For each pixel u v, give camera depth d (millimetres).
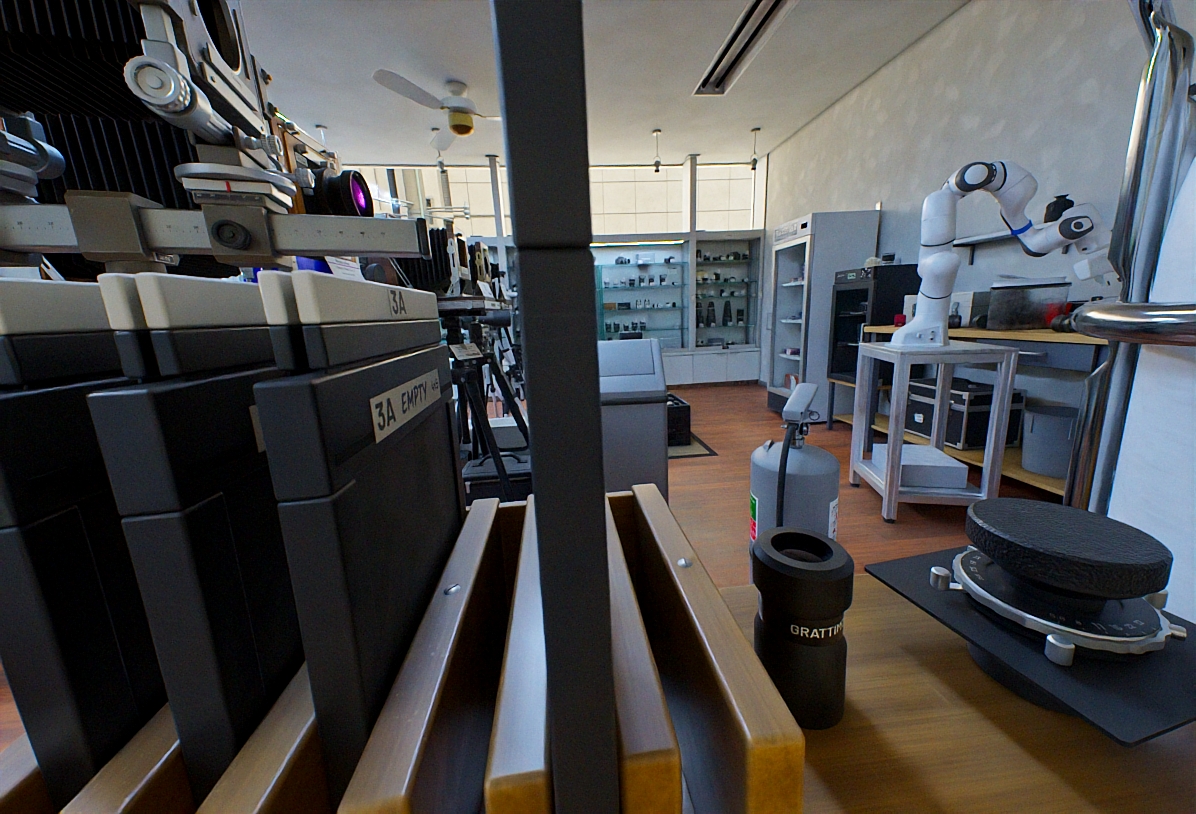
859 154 3406
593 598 80
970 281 2587
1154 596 192
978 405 2199
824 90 3430
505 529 236
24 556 95
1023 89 2270
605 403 1716
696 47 2771
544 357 70
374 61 2793
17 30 318
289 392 94
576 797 88
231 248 393
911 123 2933
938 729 182
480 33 2549
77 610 104
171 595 100
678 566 168
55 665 100
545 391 72
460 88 3064
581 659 82
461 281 1640
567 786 87
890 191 3126
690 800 159
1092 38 1986
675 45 2738
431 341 186
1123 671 169
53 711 102
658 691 115
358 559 110
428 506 171
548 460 74
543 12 61
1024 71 2262
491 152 4328
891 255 2783
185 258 592
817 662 177
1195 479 271
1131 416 328
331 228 438
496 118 3153
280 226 425
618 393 1716
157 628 101
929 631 233
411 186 6176
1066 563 172
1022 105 2278
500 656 214
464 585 163
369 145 4087
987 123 2453
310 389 95
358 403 115
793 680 181
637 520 232
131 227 384
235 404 114
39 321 100
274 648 126
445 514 194
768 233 4819
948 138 2681
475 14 2395
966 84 2559
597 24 2510
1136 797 156
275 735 110
